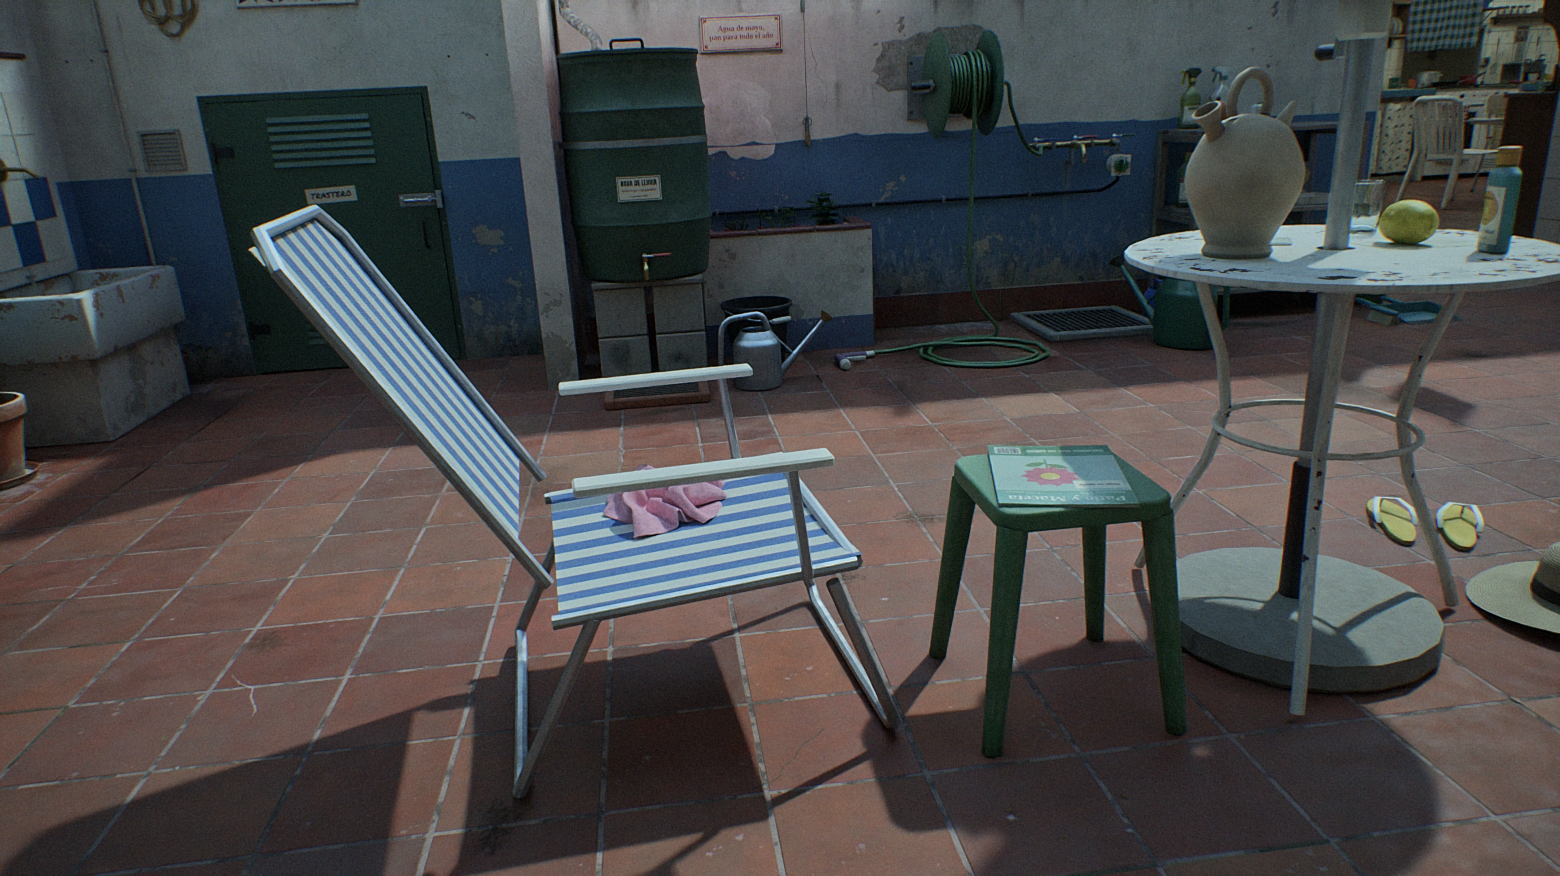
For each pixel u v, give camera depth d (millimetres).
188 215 4186
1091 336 4309
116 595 2337
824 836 1450
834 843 1436
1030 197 4596
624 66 3546
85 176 4092
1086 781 1539
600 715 1771
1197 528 2404
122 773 1677
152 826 1543
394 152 4209
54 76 3971
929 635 1982
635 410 3602
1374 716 1663
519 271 4427
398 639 2070
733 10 4217
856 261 4268
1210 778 1532
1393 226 1707
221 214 4202
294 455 3289
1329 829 1415
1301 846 1387
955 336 4488
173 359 4031
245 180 4168
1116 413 3298
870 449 3074
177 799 1603
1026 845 1413
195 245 4225
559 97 4184
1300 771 1537
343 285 1541
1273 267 1573
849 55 4331
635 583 1553
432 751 1693
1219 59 4540
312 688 1904
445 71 4146
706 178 3849
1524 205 5486
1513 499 2479
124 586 2382
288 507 2837
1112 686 1782
